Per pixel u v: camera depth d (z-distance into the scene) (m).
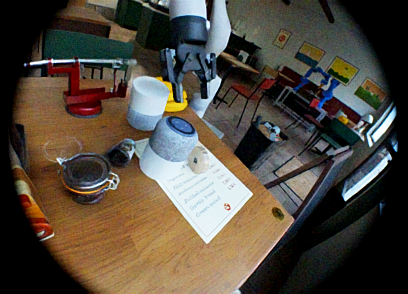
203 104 0.837
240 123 2.720
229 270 0.286
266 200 0.470
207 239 0.317
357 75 4.107
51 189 0.264
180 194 0.372
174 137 0.324
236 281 0.274
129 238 0.264
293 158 2.522
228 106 3.095
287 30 5.294
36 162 0.283
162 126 0.332
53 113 0.391
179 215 0.335
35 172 0.269
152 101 0.414
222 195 0.419
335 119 2.299
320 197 0.971
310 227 1.308
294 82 4.823
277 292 0.932
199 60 0.352
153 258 0.256
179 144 0.328
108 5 4.560
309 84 5.027
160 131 0.329
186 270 0.260
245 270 0.295
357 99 4.202
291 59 5.367
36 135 0.324
